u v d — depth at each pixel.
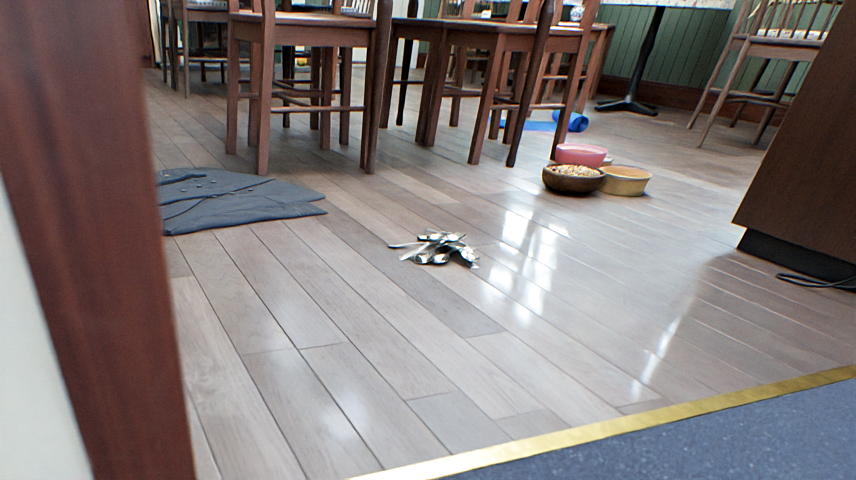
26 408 0.424
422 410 0.888
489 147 2.634
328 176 2.065
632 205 1.918
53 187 0.329
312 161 2.249
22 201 0.327
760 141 3.087
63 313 0.376
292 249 1.441
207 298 1.187
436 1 5.586
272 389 0.918
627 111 3.859
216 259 1.365
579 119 3.028
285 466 0.767
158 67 4.799
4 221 0.342
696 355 1.073
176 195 1.741
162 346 0.417
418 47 5.790
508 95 2.570
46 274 0.357
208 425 0.834
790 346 1.119
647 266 1.449
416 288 1.274
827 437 0.874
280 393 0.909
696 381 0.995
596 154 2.061
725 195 2.084
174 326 0.411
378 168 2.201
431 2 5.577
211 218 1.558
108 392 0.425
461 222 1.685
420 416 0.874
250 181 1.920
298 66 5.078
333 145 2.520
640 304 1.254
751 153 2.789
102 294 0.377
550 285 1.320
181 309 1.138
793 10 3.371
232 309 1.149
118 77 0.307
